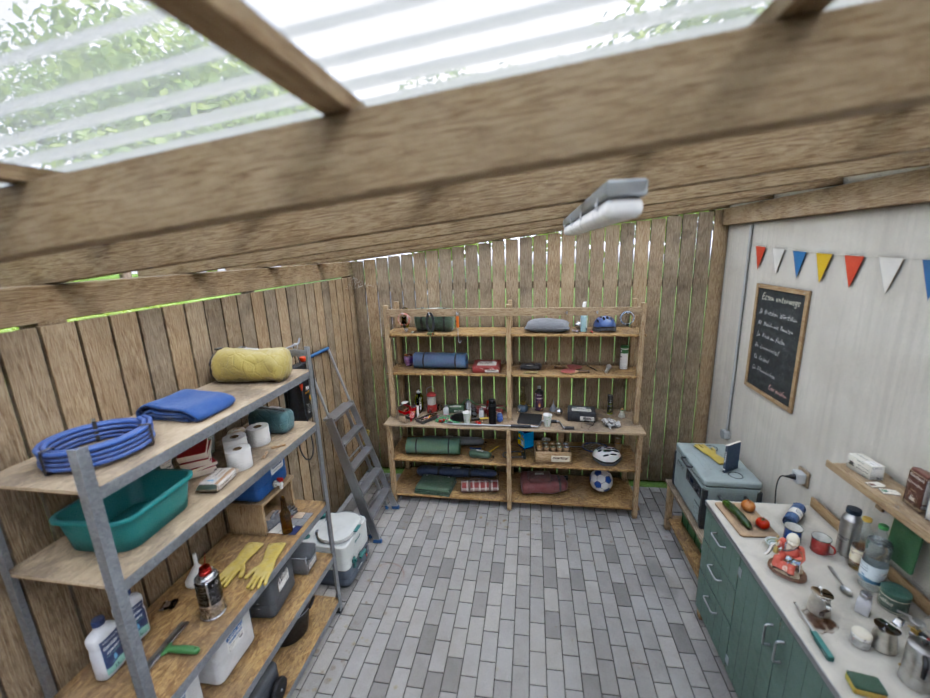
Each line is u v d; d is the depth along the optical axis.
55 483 1.247
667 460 4.033
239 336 2.508
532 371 3.705
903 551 1.760
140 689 1.359
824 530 2.204
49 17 0.384
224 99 0.612
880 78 0.495
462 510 3.848
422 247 3.280
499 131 0.574
